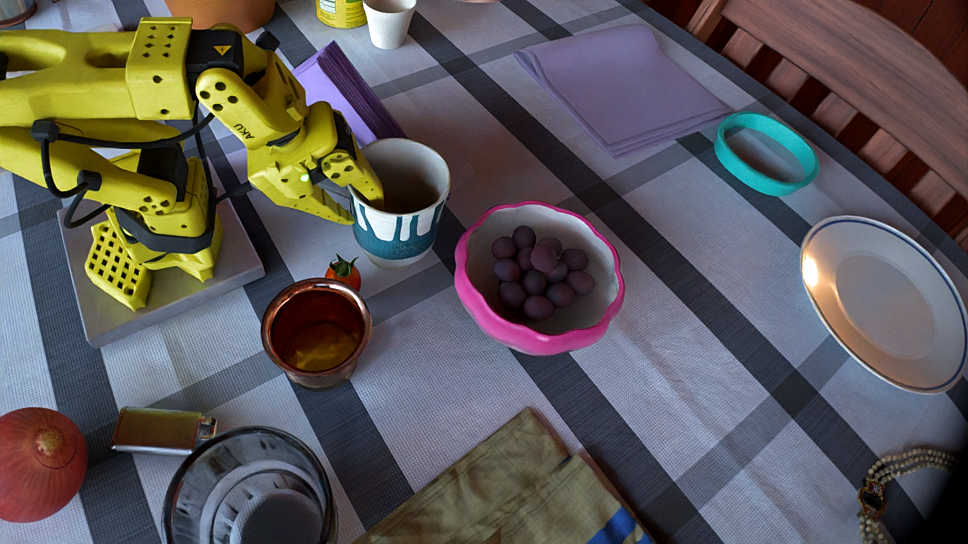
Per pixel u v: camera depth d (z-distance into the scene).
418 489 0.354
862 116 1.213
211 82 0.266
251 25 0.668
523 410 0.388
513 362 0.415
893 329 0.435
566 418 0.388
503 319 0.373
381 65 0.647
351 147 0.344
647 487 0.358
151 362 0.400
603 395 0.400
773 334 0.437
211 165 0.507
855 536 0.330
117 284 0.401
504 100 0.616
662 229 0.506
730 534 0.337
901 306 0.451
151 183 0.318
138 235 0.360
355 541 0.330
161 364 0.400
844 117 0.630
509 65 0.660
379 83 0.625
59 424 0.306
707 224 0.512
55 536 0.317
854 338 0.425
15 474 0.278
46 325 0.413
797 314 0.450
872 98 0.596
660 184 0.543
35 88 0.252
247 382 0.395
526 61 0.660
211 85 0.267
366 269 0.463
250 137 0.297
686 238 0.500
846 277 0.470
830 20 0.618
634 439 0.379
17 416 0.301
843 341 0.418
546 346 0.370
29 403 0.372
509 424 0.382
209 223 0.372
